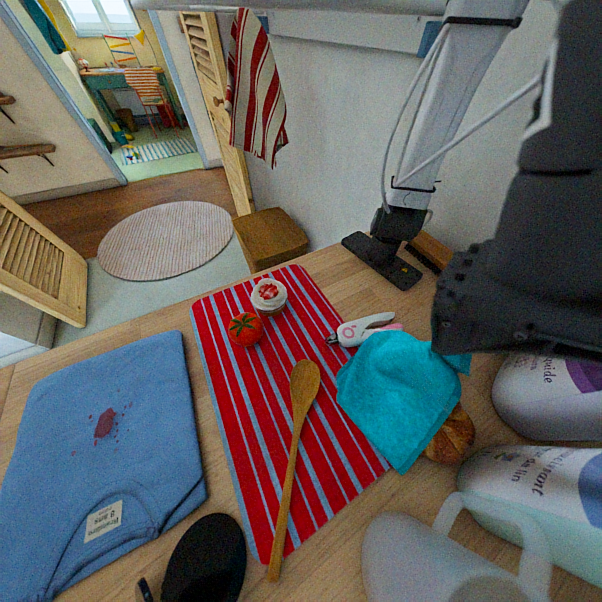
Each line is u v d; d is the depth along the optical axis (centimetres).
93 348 33.3
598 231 7.5
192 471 23.7
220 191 240.2
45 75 169.3
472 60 20.7
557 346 11.7
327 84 61.6
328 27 52.0
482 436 27.3
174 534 21.6
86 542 20.8
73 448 24.9
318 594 19.5
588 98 6.4
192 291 152.6
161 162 283.8
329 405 28.8
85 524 21.6
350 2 25.6
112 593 19.3
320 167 81.3
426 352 20.1
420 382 23.3
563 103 6.9
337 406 28.8
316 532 21.9
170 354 31.4
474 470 22.8
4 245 106.9
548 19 26.0
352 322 34.4
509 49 29.6
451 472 25.0
